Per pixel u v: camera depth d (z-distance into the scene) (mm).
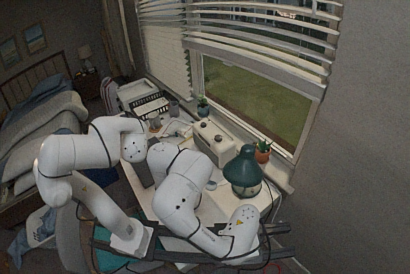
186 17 951
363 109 389
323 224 679
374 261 440
